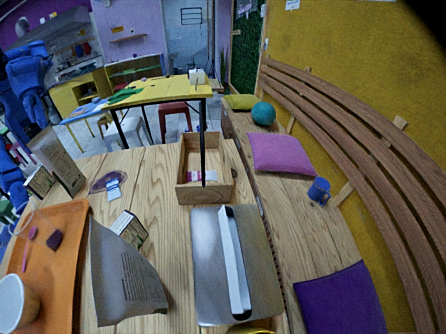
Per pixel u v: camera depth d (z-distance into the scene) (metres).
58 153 0.279
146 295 0.122
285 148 0.824
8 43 1.142
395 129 0.305
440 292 0.152
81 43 1.776
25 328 0.167
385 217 0.391
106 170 0.417
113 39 1.897
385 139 0.364
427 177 0.222
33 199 0.369
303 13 0.516
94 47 1.923
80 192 0.372
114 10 1.459
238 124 1.168
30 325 0.173
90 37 1.736
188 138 0.411
